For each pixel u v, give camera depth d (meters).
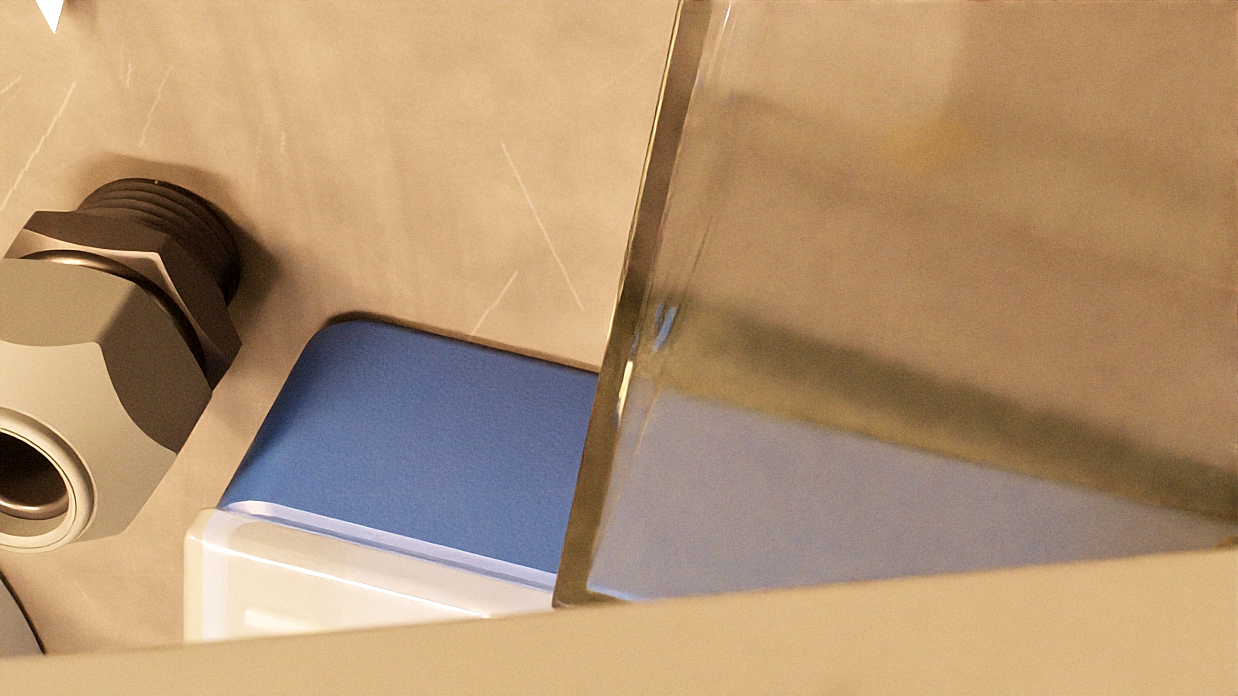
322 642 0.052
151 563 0.340
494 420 0.291
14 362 0.267
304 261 0.302
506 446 0.287
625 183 0.284
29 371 0.267
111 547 0.340
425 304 0.302
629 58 0.274
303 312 0.307
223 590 0.286
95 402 0.268
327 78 0.285
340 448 0.284
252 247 0.303
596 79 0.277
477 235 0.294
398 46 0.280
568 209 0.288
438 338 0.302
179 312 0.284
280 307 0.307
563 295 0.296
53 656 0.054
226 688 0.051
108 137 0.298
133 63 0.291
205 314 0.287
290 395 0.293
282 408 0.291
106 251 0.282
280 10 0.281
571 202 0.287
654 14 0.270
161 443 0.274
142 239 0.283
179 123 0.294
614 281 0.293
